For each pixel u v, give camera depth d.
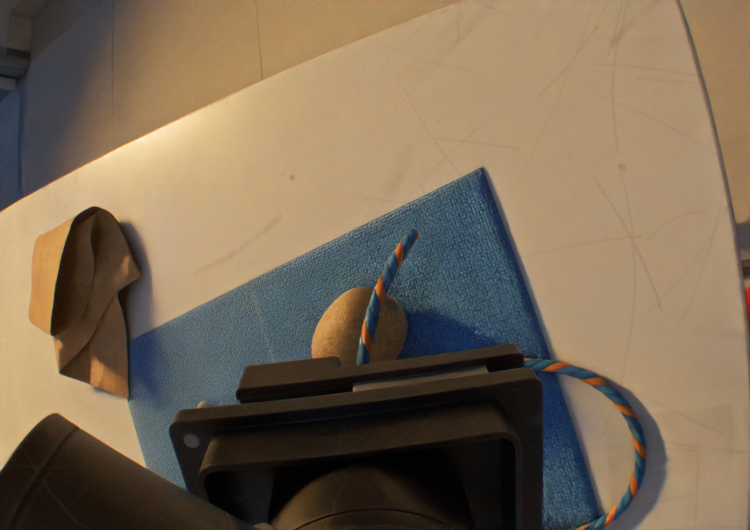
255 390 0.175
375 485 0.133
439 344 0.296
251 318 0.362
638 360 0.246
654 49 0.242
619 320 0.251
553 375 0.265
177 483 0.402
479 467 0.166
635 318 0.247
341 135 0.330
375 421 0.156
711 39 0.841
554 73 0.268
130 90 1.614
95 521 0.071
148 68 1.572
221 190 0.379
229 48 1.400
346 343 0.269
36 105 1.947
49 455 0.076
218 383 0.378
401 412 0.158
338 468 0.141
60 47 1.871
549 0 0.268
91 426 0.464
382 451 0.143
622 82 0.251
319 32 1.255
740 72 0.818
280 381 0.177
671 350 0.238
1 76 2.169
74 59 1.807
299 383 0.175
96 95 1.714
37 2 1.919
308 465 0.148
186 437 0.160
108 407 0.449
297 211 0.346
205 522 0.086
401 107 0.310
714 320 0.229
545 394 0.267
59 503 0.070
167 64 1.527
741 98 0.819
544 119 0.270
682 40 0.235
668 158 0.240
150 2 1.587
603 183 0.256
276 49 1.319
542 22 0.270
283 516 0.135
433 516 0.127
